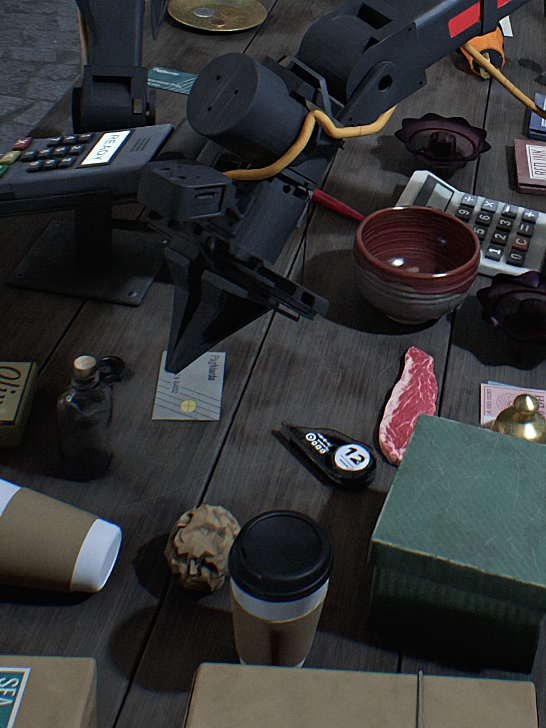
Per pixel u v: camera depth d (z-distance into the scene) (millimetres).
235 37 1607
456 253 1145
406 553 760
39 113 3005
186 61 1520
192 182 748
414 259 1157
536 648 782
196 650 769
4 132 2897
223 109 769
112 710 723
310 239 1207
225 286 785
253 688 660
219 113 769
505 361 1083
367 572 847
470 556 761
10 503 774
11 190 1032
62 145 1077
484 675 787
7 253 1107
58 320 1034
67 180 1023
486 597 769
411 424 975
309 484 912
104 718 718
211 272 799
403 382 1021
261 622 714
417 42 843
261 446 939
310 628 738
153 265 1117
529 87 1617
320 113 799
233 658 768
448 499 802
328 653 783
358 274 1077
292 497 898
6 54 3262
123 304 1068
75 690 657
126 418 943
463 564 755
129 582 807
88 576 769
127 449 914
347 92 815
